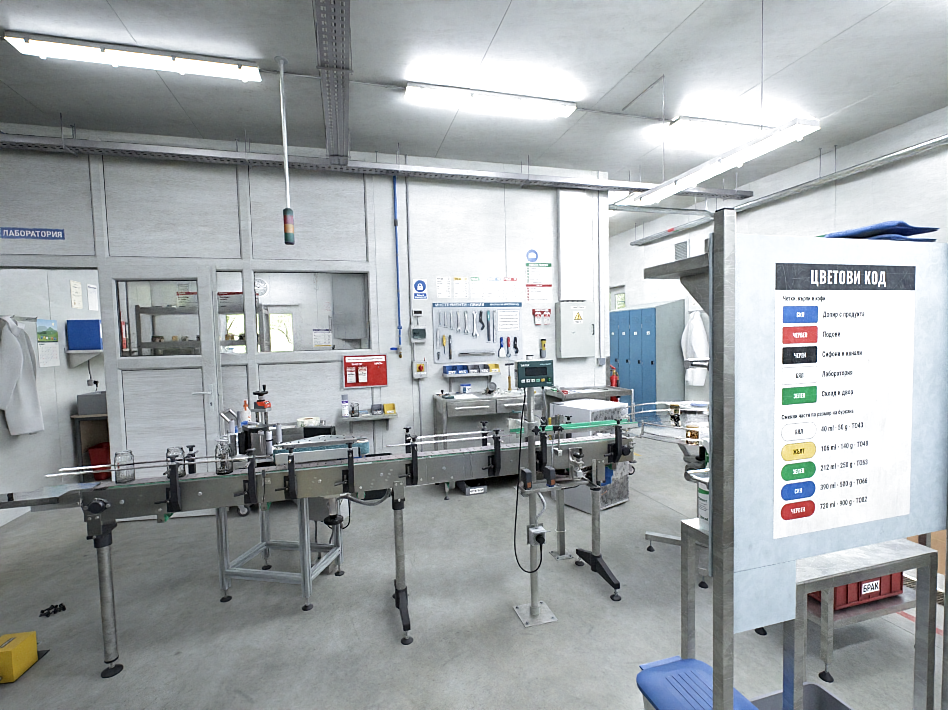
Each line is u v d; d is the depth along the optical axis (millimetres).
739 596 1012
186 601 2578
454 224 4502
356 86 3141
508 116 3627
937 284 1141
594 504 2648
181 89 3123
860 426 1089
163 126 3646
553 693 1849
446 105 3430
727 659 972
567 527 3434
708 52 2859
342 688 1904
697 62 2963
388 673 1983
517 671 1975
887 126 3985
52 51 2616
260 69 2895
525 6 2419
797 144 4325
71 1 2302
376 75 3016
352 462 2156
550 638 2184
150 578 2842
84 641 2251
